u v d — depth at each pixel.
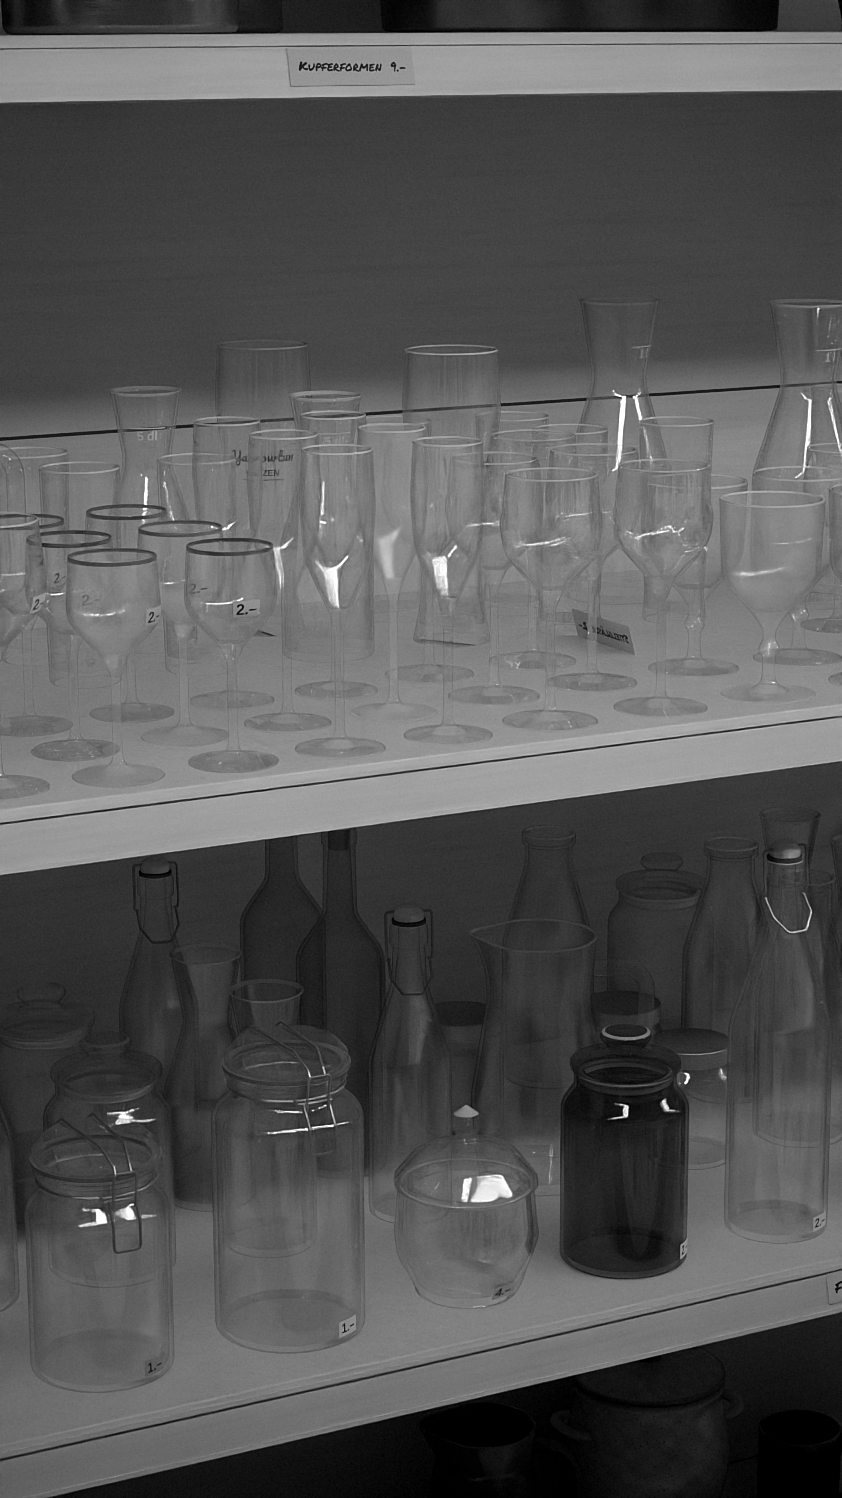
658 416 2.810
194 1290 2.321
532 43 2.030
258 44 1.940
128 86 1.901
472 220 2.679
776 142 2.808
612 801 2.874
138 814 2.013
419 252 2.661
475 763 2.127
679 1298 2.311
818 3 2.798
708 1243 2.407
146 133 2.521
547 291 2.728
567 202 2.719
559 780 2.157
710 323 2.815
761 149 2.802
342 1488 2.893
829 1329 3.134
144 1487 2.790
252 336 2.604
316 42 1.958
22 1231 2.437
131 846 2.010
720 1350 3.073
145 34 1.908
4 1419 2.105
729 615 2.611
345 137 2.606
